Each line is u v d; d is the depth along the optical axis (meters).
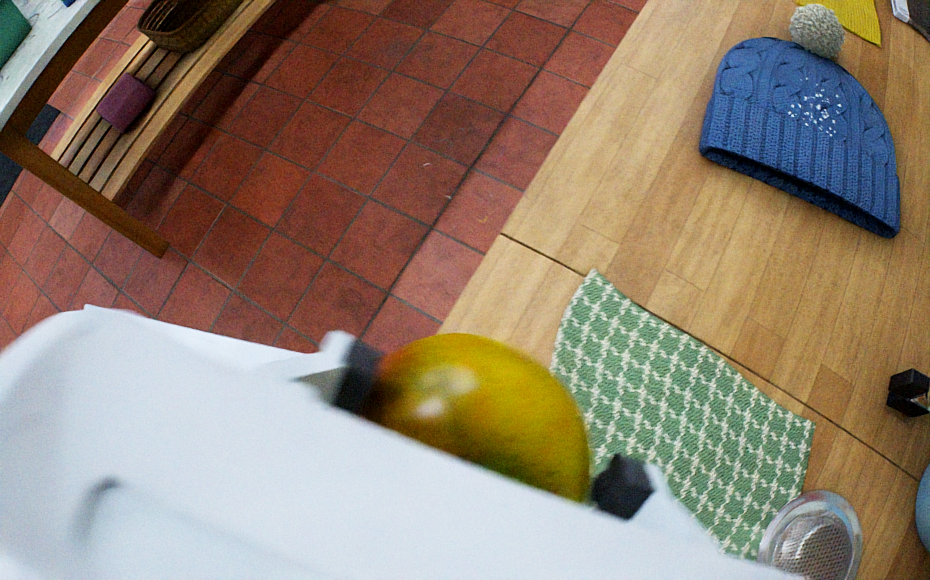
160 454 0.071
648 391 0.431
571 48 1.561
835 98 0.441
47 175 1.025
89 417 0.069
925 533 0.348
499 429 0.142
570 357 0.445
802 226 0.445
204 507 0.068
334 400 0.138
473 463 0.144
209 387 0.089
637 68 0.501
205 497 0.070
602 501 0.159
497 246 0.475
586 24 1.580
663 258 0.455
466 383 0.144
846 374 0.411
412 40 1.640
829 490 0.392
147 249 1.493
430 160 1.520
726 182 0.463
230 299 1.504
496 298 0.465
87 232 1.653
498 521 0.095
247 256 1.528
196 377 0.089
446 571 0.080
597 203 0.473
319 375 0.125
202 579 0.061
